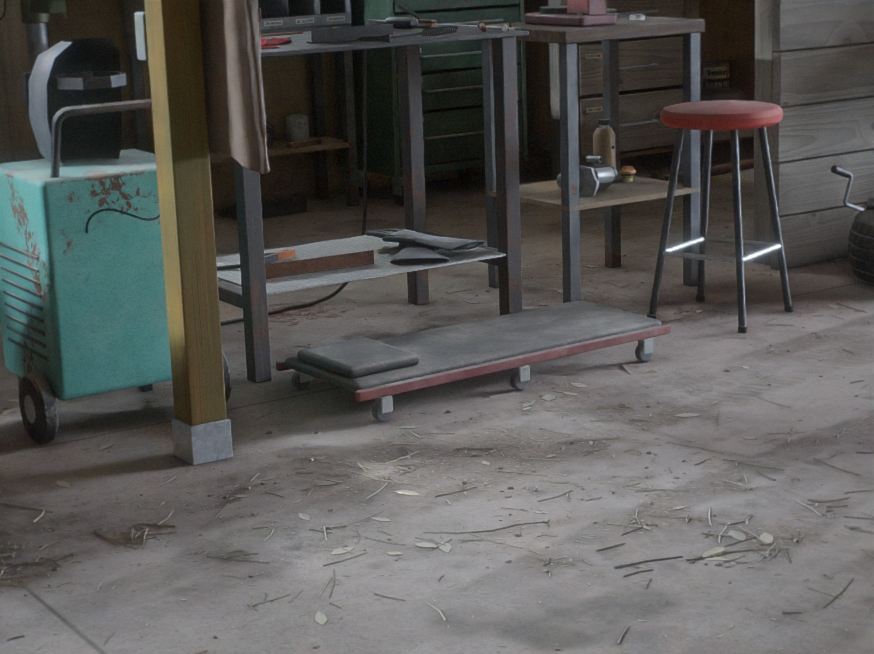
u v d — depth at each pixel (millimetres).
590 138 7588
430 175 7865
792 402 4258
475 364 4377
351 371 4226
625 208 7029
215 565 3325
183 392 3927
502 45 4841
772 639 2905
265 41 4594
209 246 3866
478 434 4091
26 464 3986
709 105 5036
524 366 4438
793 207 5739
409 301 5471
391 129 7147
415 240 5032
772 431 4033
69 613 3120
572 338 4559
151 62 3791
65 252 4017
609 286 5614
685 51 5412
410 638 2961
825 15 5664
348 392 4487
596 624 2991
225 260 5030
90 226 4040
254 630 3017
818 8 5641
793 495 3598
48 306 4039
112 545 3451
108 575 3294
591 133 7586
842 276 5639
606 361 4700
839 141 5801
